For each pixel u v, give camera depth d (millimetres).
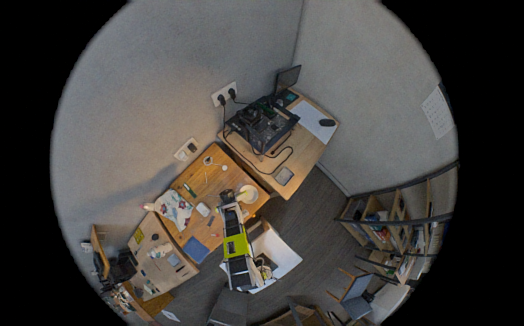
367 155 753
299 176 656
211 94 493
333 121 753
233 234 324
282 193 626
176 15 91
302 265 1065
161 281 408
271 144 598
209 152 762
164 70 240
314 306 699
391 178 590
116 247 348
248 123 608
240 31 290
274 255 529
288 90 893
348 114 692
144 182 476
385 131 480
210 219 619
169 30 128
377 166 701
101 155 182
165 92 308
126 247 486
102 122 141
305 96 904
